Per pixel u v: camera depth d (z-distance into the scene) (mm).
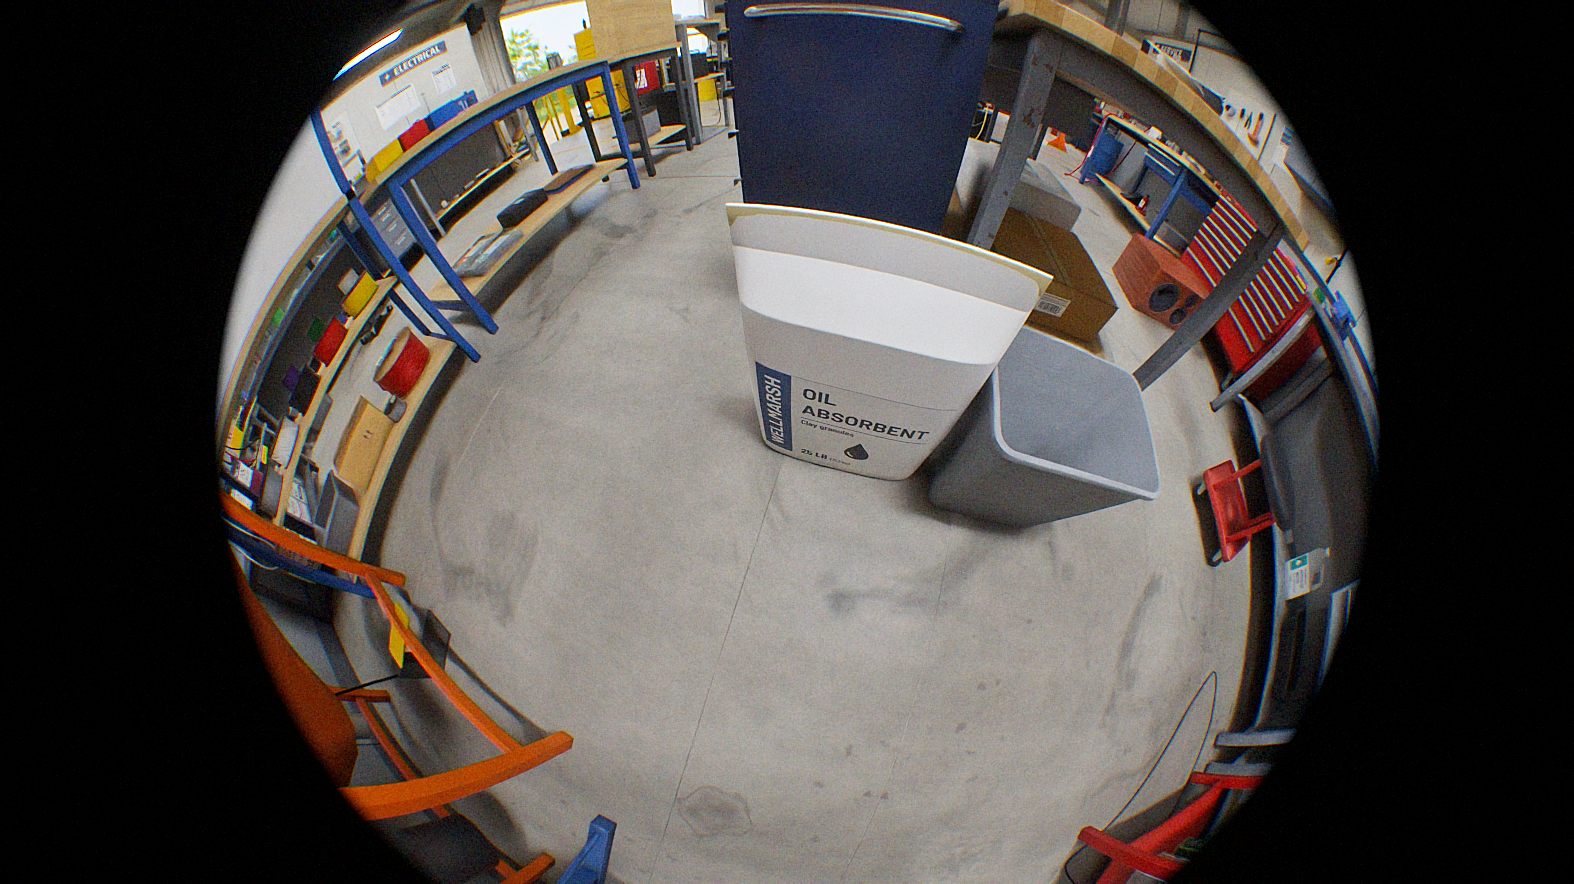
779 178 592
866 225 313
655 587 655
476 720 323
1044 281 290
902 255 329
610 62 900
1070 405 583
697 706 541
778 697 556
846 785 456
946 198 531
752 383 595
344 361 1161
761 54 354
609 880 241
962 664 573
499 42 1762
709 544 702
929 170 493
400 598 539
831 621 629
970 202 906
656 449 804
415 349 737
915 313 366
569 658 564
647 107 1417
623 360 936
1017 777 415
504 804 303
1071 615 594
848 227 321
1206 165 153
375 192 313
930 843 352
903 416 510
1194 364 1009
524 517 711
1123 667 500
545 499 737
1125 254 1157
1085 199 1856
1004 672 553
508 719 456
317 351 299
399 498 700
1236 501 578
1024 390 601
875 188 562
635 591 649
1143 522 682
